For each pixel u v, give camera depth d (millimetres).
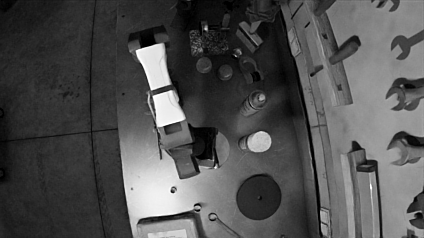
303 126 820
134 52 469
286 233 808
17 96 1630
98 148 1641
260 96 690
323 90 693
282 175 851
